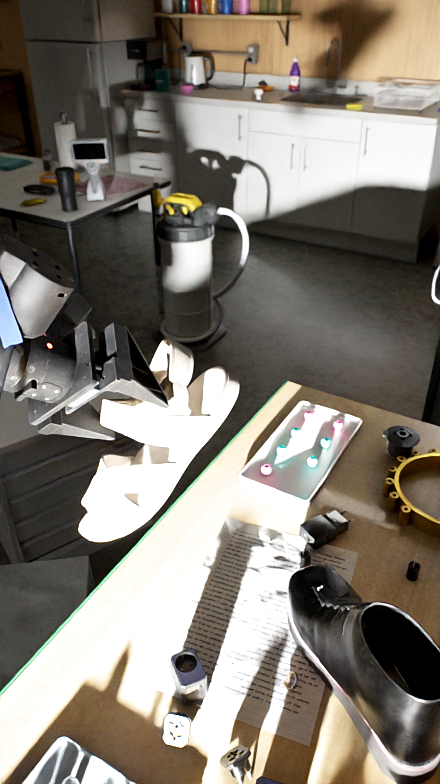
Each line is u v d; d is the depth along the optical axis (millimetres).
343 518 943
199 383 740
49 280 516
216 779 655
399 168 3786
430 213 4077
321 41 4226
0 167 3266
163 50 4463
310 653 753
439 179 4027
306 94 4330
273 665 764
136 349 643
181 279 2970
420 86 4033
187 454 695
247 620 818
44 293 521
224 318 3430
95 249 4328
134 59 4390
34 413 631
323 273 3952
